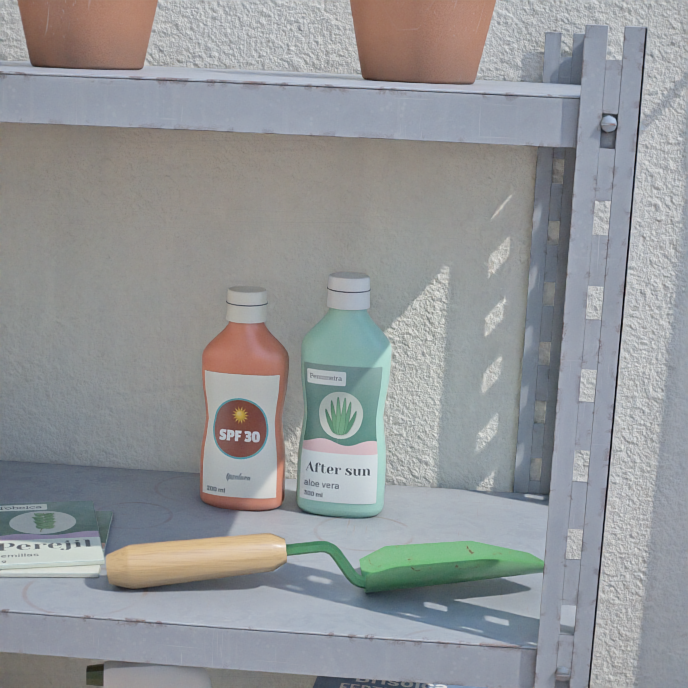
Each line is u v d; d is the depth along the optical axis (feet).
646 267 3.568
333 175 3.576
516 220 3.566
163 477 3.704
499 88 2.741
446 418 3.697
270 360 3.374
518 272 3.596
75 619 2.800
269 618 2.824
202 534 3.289
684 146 3.493
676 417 3.650
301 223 3.609
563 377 2.601
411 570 2.871
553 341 3.606
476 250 3.591
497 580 3.079
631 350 3.619
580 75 3.451
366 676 2.780
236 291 3.360
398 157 3.553
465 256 3.597
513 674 2.756
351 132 2.542
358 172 3.569
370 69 2.917
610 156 2.505
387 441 3.723
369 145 3.552
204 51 3.529
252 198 3.604
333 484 3.419
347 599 2.939
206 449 3.452
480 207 3.566
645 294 3.584
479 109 2.516
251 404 3.401
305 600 2.924
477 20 2.865
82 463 3.801
